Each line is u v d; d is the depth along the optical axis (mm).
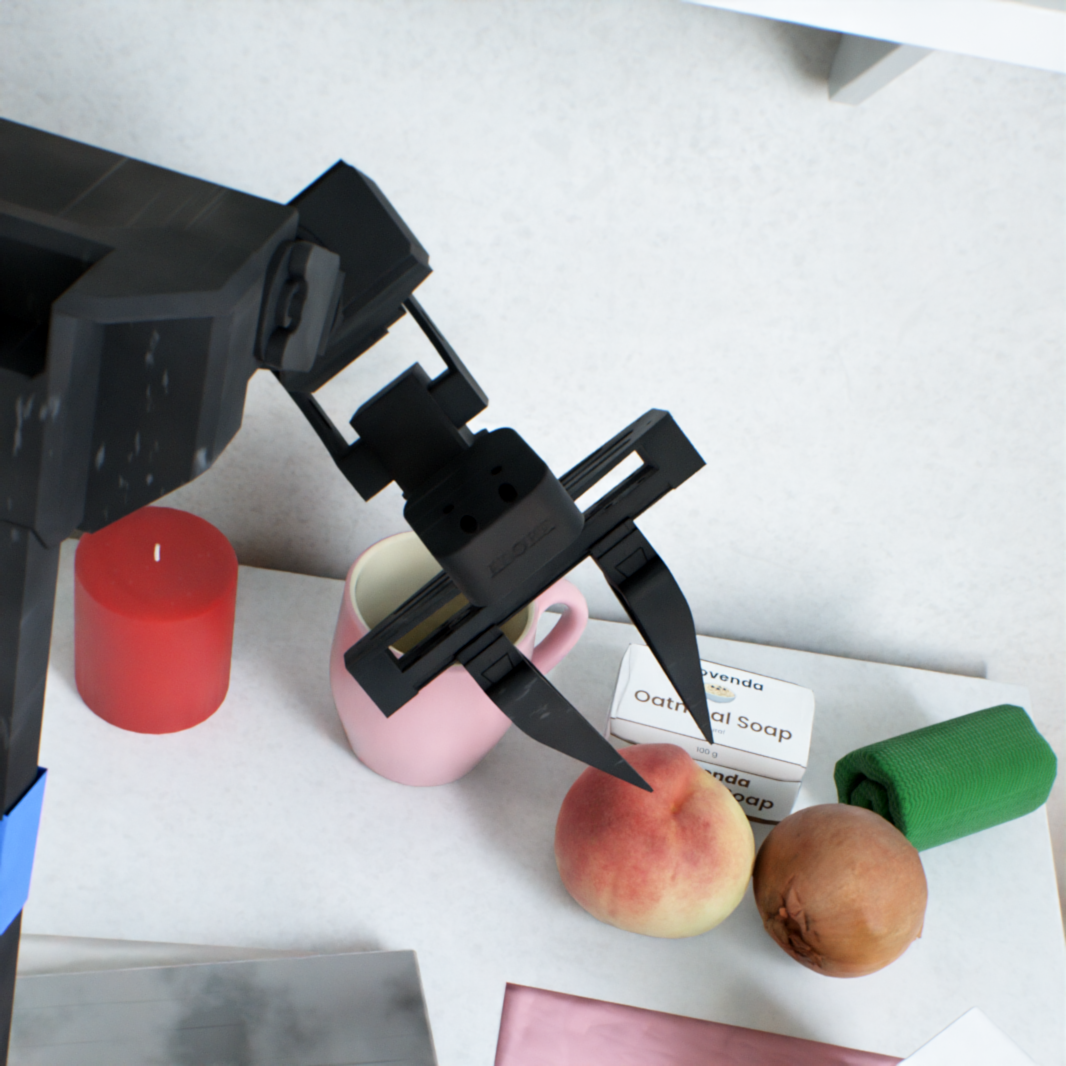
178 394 410
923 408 916
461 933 870
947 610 1014
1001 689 1018
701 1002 870
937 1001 893
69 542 965
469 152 822
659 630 764
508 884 890
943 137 809
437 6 774
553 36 782
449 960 860
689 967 880
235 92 805
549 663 928
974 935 919
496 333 892
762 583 1004
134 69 799
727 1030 864
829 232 846
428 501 681
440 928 869
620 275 866
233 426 431
